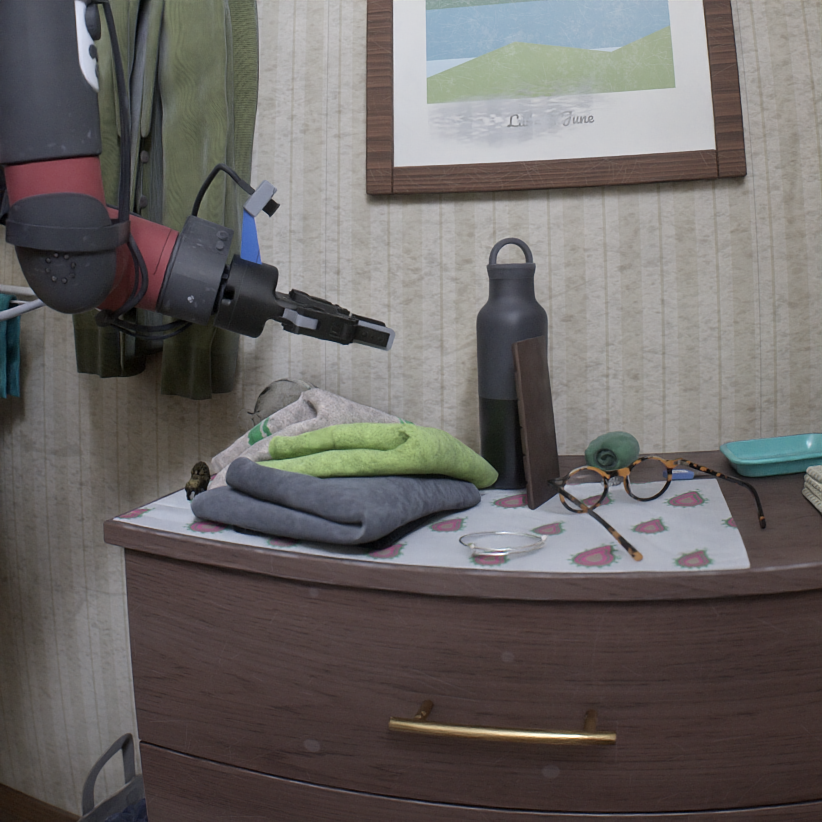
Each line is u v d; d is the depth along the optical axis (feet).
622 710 1.584
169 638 1.920
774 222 2.967
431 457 2.072
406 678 1.743
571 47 3.326
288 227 3.491
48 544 3.386
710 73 3.125
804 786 1.377
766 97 3.097
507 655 1.702
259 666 1.841
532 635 1.704
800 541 1.705
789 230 2.943
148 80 3.198
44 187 2.013
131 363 3.362
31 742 3.103
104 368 3.142
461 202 3.323
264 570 1.880
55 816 2.902
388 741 1.698
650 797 1.481
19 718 3.157
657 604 1.650
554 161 3.195
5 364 3.352
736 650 1.559
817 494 1.953
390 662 1.766
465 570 1.767
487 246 3.249
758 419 2.785
